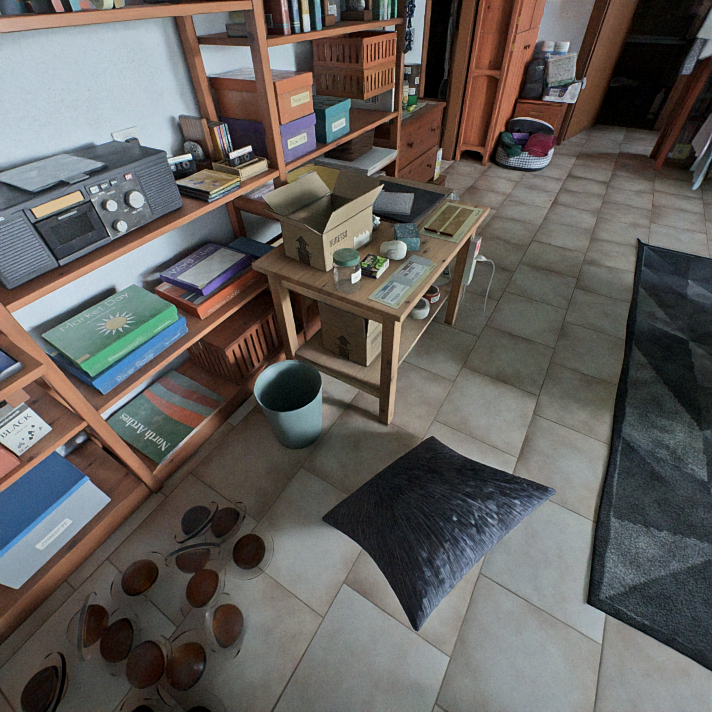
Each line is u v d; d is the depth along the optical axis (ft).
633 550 3.616
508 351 5.615
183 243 4.528
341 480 4.226
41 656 3.151
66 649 3.183
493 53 9.510
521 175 10.587
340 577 3.534
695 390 4.986
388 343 3.718
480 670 3.028
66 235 2.711
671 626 3.179
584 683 2.950
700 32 8.135
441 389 5.127
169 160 3.712
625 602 3.315
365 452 4.470
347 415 4.858
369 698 2.924
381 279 3.677
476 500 3.031
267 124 3.689
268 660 3.107
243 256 4.267
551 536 3.745
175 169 3.794
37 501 3.258
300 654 3.131
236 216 4.847
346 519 3.550
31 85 2.856
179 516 3.979
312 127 4.257
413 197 4.880
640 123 14.089
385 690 2.956
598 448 4.429
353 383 4.592
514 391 5.070
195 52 3.646
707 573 3.454
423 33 7.461
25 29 1.978
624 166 10.930
